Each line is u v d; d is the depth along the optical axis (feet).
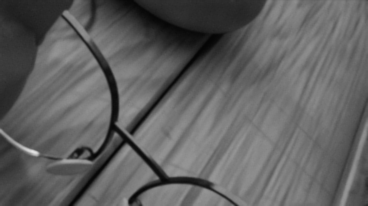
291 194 1.115
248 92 1.211
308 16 1.521
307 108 1.296
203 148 1.051
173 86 1.110
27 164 0.839
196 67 1.163
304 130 1.247
